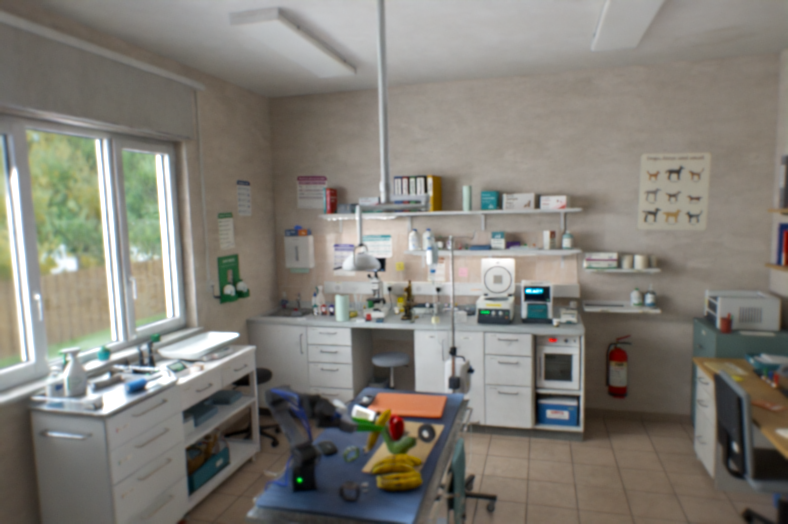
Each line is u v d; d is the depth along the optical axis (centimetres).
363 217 469.6
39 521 274.8
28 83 262.8
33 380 281.3
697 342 416.1
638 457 385.1
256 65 393.4
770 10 306.9
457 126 463.3
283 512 195.1
